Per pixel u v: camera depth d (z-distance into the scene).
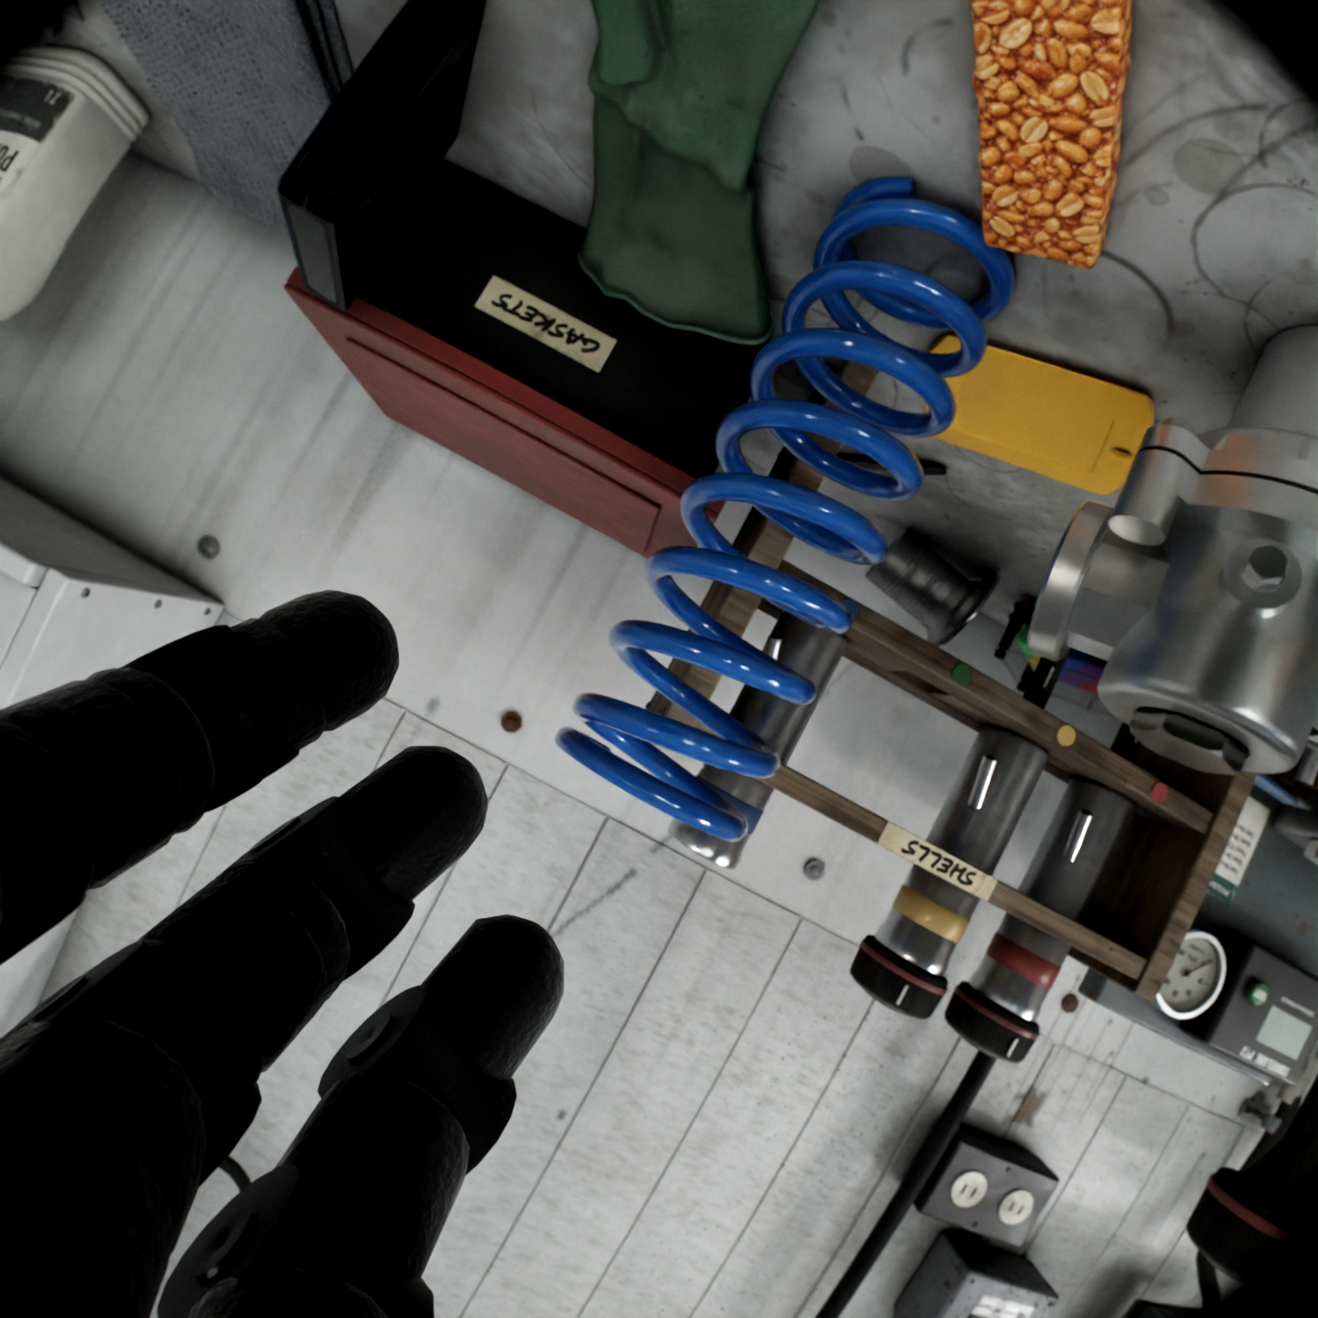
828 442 0.406
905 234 0.306
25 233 0.489
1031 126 0.212
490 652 0.669
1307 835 0.527
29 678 0.430
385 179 0.320
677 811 0.257
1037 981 0.440
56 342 0.637
